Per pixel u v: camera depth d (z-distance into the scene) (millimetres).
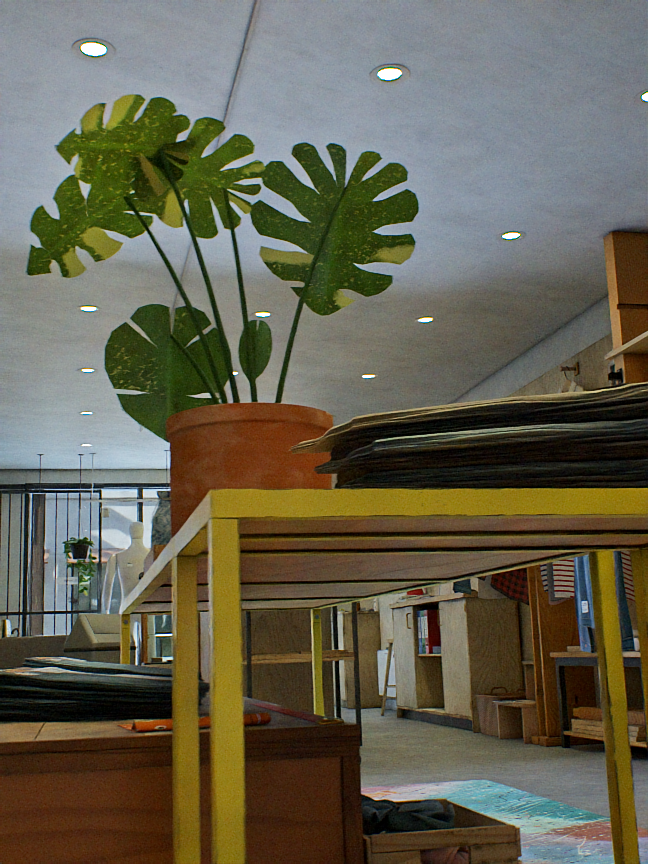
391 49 3474
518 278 5705
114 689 2492
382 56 3513
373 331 6573
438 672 8208
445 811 2573
